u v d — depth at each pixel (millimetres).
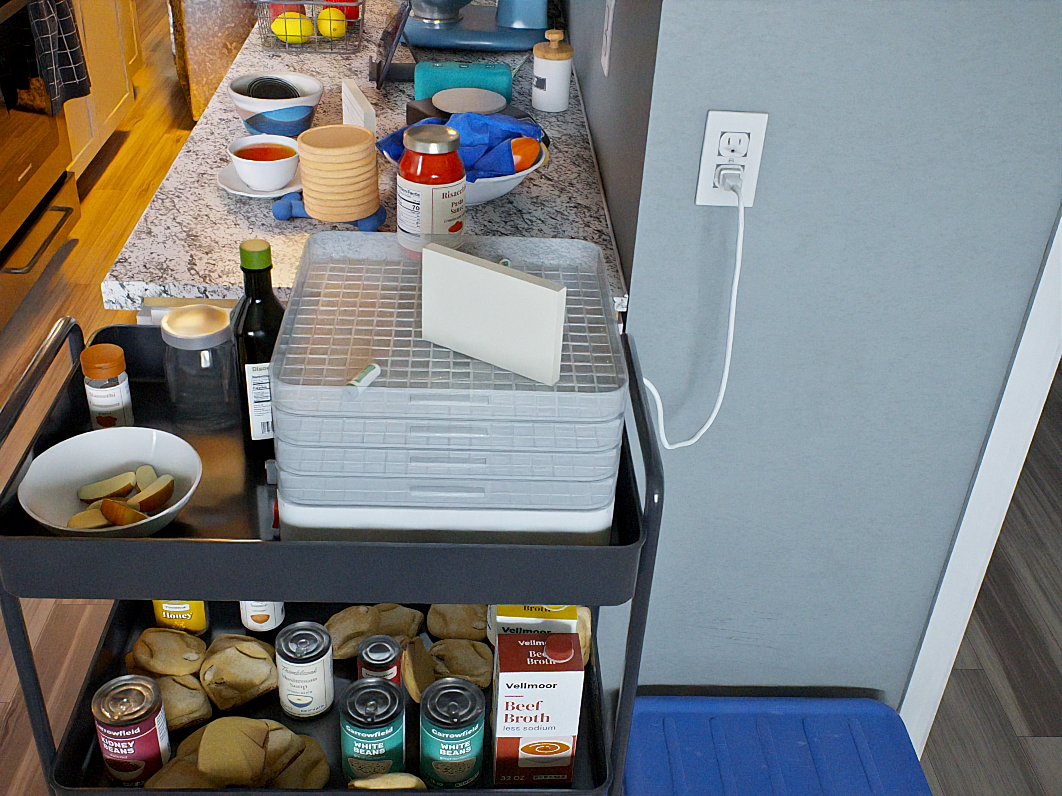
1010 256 1439
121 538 1072
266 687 1463
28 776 1892
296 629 1442
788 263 1432
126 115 4474
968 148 1360
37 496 1168
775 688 1839
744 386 1527
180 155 1757
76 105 3664
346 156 1480
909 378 1531
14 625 1177
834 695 1853
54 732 1970
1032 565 2494
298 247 1515
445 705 1340
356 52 2240
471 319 1127
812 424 1565
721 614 1747
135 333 1404
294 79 1897
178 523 1211
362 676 1433
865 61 1299
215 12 4184
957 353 1513
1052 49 1300
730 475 1606
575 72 2210
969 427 1578
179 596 1111
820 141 1347
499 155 1592
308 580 1107
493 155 1597
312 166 1490
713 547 1675
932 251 1431
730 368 1511
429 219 1452
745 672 1816
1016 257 1440
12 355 2970
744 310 1465
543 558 1105
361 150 1488
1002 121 1344
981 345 1508
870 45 1289
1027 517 2637
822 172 1368
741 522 1652
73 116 3639
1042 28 1287
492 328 1118
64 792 1252
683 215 1391
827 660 1809
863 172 1371
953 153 1362
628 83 1504
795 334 1487
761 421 1558
